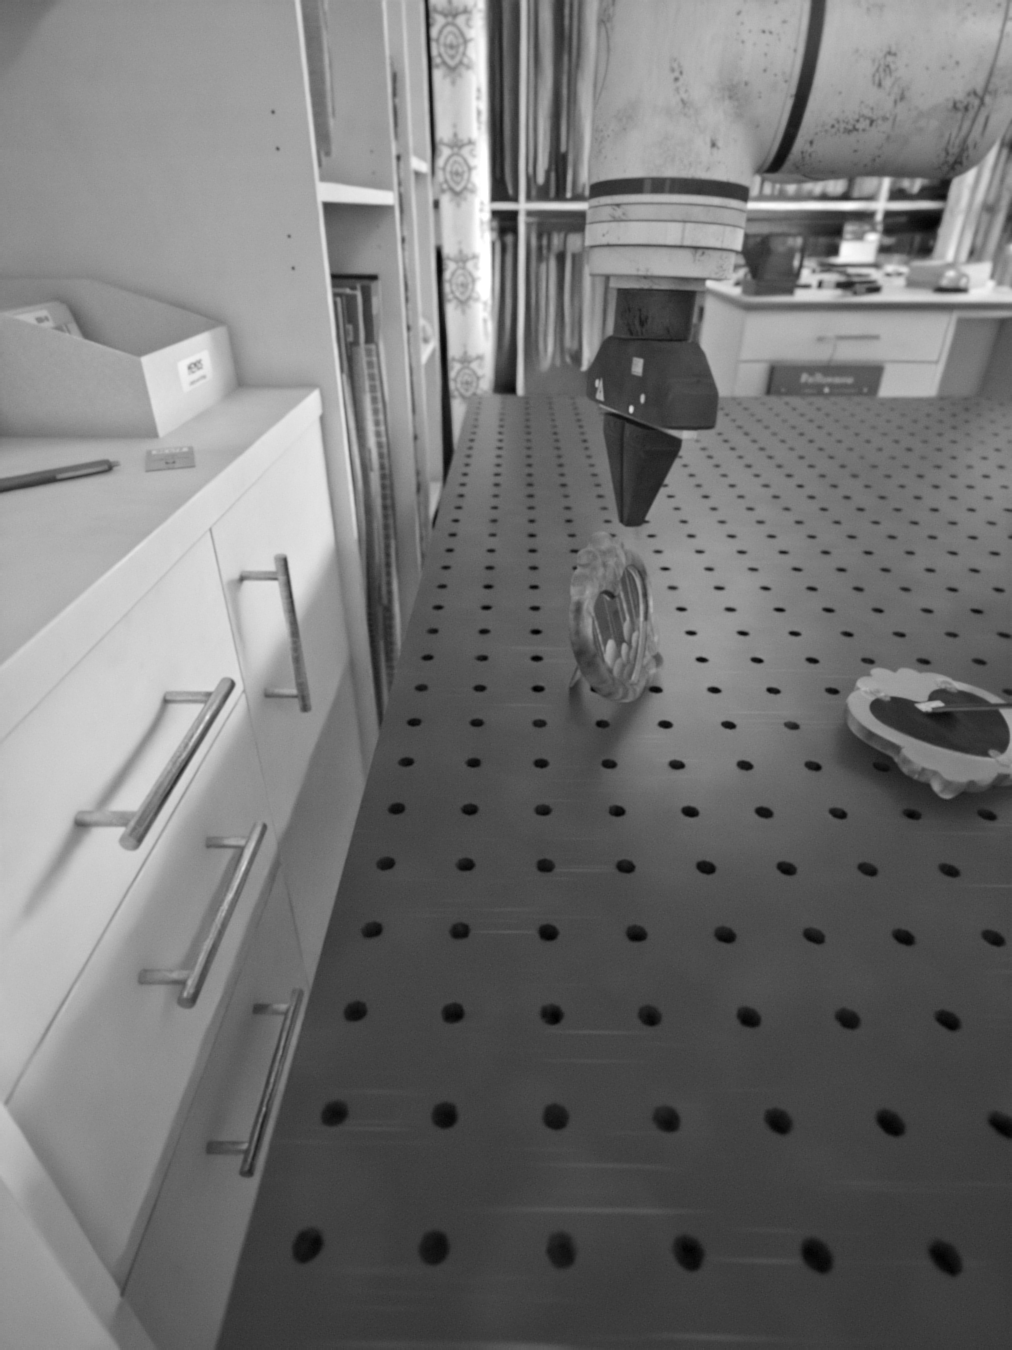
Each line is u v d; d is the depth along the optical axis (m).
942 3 0.398
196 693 0.543
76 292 0.881
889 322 1.867
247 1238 0.301
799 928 0.431
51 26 0.771
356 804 1.203
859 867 0.477
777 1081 0.355
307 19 0.971
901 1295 0.285
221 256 0.876
